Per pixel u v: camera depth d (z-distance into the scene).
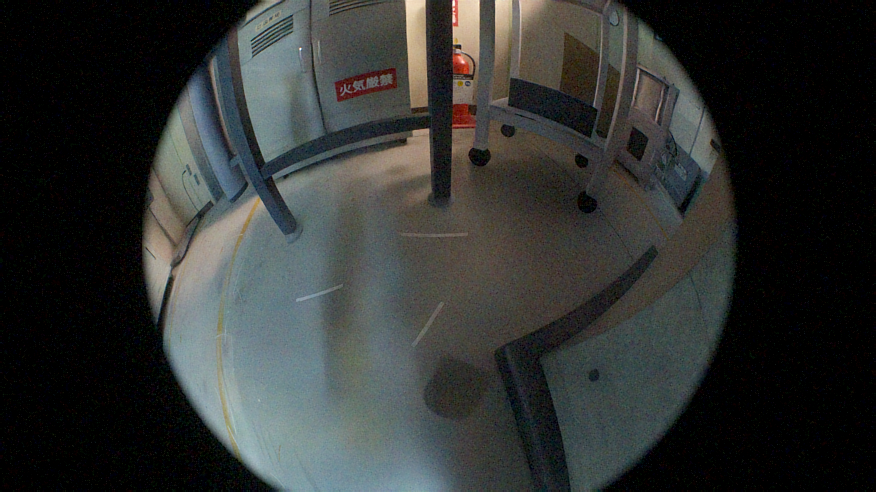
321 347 0.269
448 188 0.456
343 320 0.308
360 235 0.432
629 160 0.700
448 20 0.148
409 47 0.597
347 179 0.584
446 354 0.278
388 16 0.254
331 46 0.287
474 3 0.357
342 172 0.618
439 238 0.425
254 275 0.349
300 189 0.578
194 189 0.428
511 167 0.614
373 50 0.364
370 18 0.241
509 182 0.556
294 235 0.421
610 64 0.523
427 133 0.802
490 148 0.703
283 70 0.265
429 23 0.152
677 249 0.076
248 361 0.195
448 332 0.302
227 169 0.190
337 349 0.272
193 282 0.260
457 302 0.336
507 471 0.108
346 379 0.238
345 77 0.416
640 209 0.528
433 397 0.230
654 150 0.451
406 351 0.281
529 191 0.532
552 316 0.306
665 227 0.463
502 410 0.206
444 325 0.310
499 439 0.167
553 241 0.416
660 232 0.439
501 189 0.532
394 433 0.180
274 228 0.458
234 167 0.211
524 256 0.393
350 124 0.573
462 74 0.649
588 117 0.321
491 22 0.211
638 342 0.058
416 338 0.294
